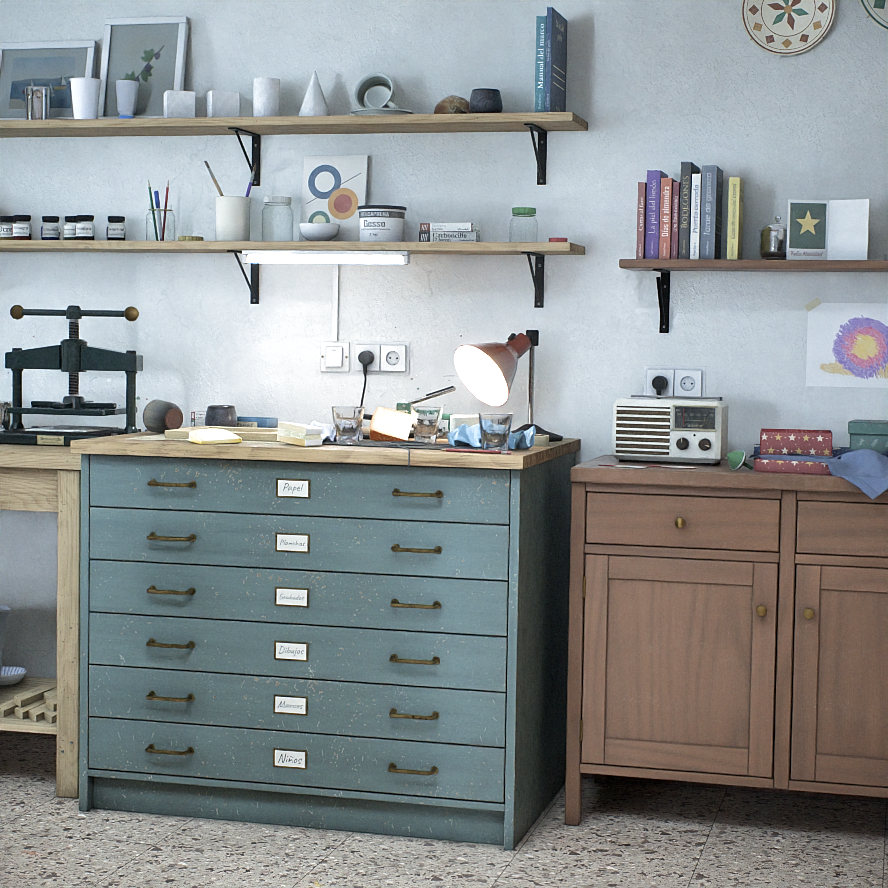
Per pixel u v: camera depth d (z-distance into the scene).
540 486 4.195
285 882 3.767
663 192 4.371
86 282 4.972
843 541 4.034
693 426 4.280
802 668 4.073
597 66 4.574
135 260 4.931
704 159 4.519
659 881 3.817
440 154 4.693
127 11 4.895
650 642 4.166
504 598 3.995
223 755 4.191
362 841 4.077
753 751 4.113
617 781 4.660
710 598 4.125
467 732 4.035
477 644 4.018
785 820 4.316
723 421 4.291
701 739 4.149
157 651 4.219
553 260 4.632
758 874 3.880
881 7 4.376
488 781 4.029
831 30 4.422
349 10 4.734
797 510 4.241
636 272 4.579
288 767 4.149
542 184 4.623
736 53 4.483
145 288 4.928
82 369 4.681
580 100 4.590
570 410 4.643
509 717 4.008
